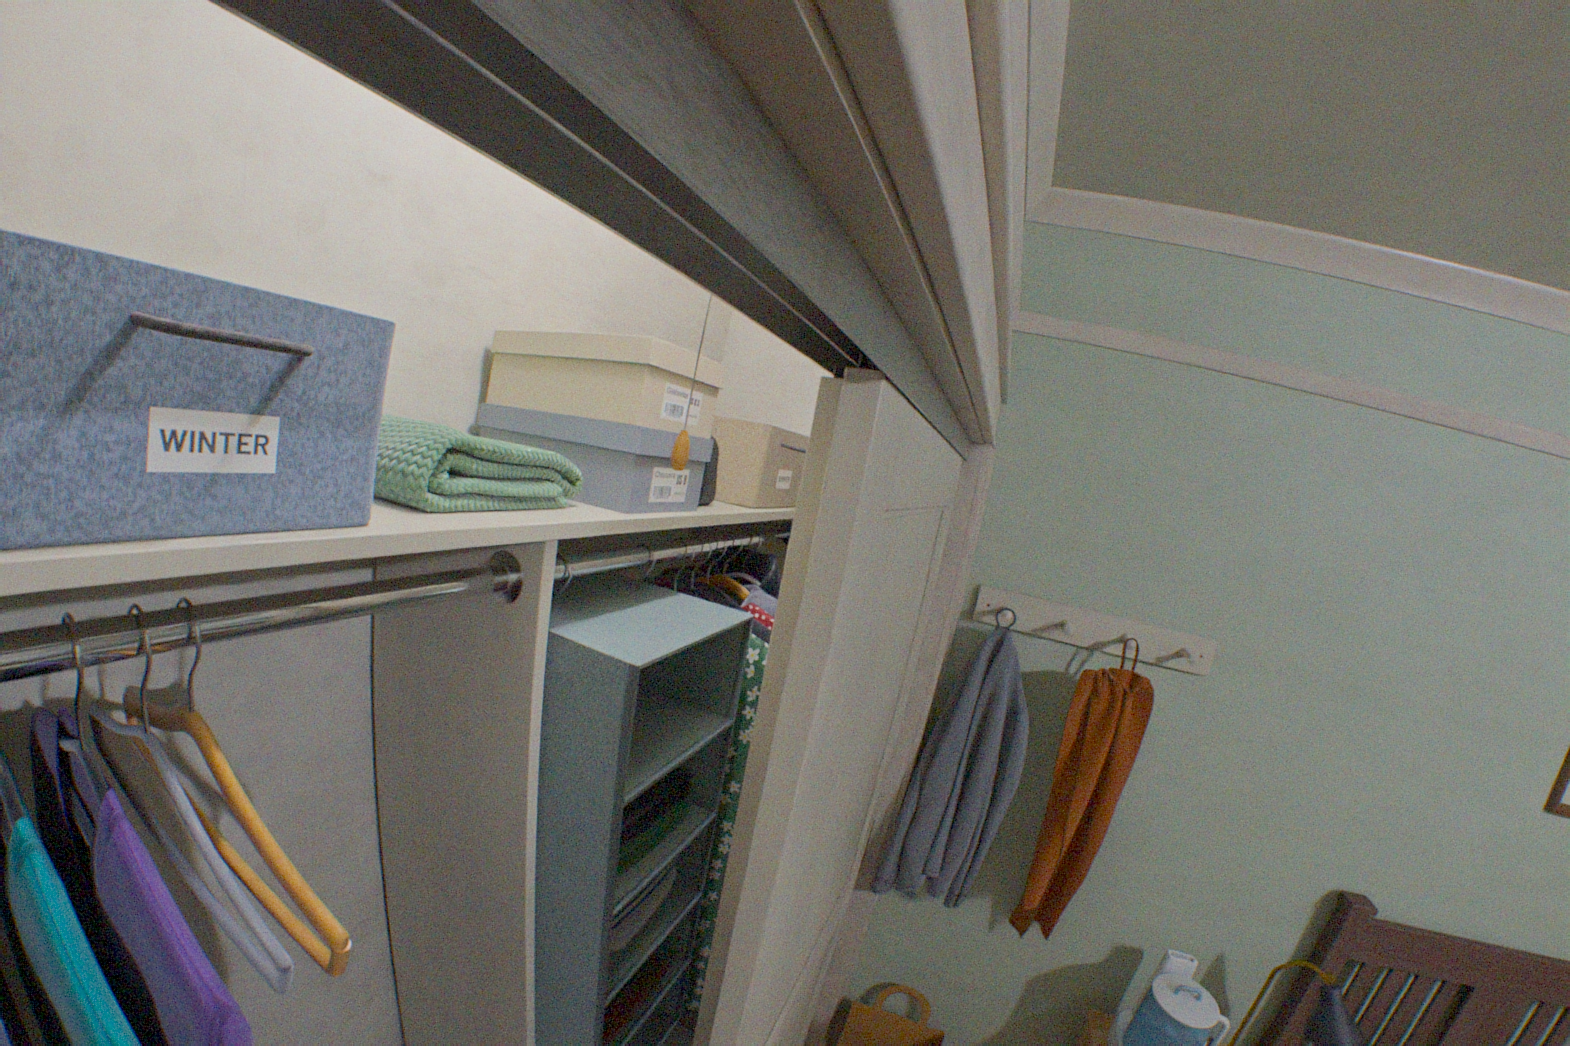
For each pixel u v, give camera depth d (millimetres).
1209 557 1224
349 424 391
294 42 104
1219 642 1223
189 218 438
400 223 671
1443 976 970
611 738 659
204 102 411
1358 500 1086
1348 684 1111
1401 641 1061
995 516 1399
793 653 476
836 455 453
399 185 649
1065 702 1362
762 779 570
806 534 538
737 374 1608
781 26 131
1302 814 1155
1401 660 1062
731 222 179
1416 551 1040
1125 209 1191
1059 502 1344
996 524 1400
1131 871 1313
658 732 863
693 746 842
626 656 656
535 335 821
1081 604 1339
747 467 1172
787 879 542
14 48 260
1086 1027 1287
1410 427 1028
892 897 1547
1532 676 941
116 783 463
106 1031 170
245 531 330
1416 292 988
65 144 321
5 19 246
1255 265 1130
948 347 479
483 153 169
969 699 1322
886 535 645
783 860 501
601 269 1079
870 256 304
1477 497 978
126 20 323
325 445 375
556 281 980
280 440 341
